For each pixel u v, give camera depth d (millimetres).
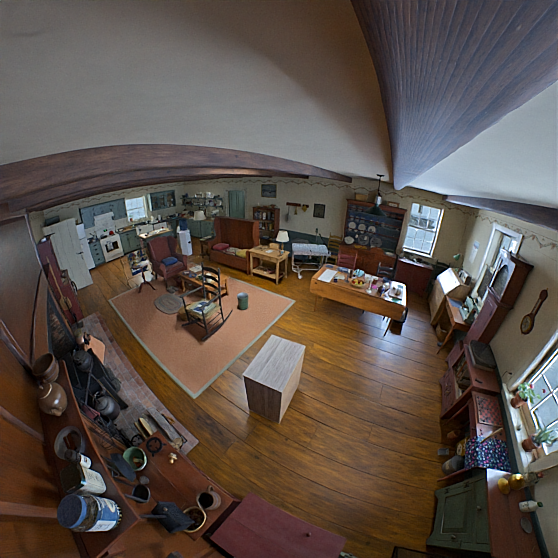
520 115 131
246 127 719
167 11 83
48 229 2924
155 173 1863
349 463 1439
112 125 406
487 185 866
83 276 4071
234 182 6656
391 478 1194
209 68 245
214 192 7363
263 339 3140
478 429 927
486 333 1704
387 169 1730
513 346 1202
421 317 3625
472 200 1889
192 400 2073
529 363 858
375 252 4604
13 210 683
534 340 893
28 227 1197
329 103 426
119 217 5917
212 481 1184
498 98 59
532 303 1046
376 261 4683
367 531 751
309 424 1891
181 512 550
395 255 4527
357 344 3042
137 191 6452
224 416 1939
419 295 4434
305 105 460
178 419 1812
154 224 7142
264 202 6339
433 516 684
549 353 685
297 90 364
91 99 213
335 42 166
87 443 354
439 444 1374
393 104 154
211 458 1470
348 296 3245
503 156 335
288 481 1310
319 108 474
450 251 3878
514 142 223
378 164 1509
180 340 2970
